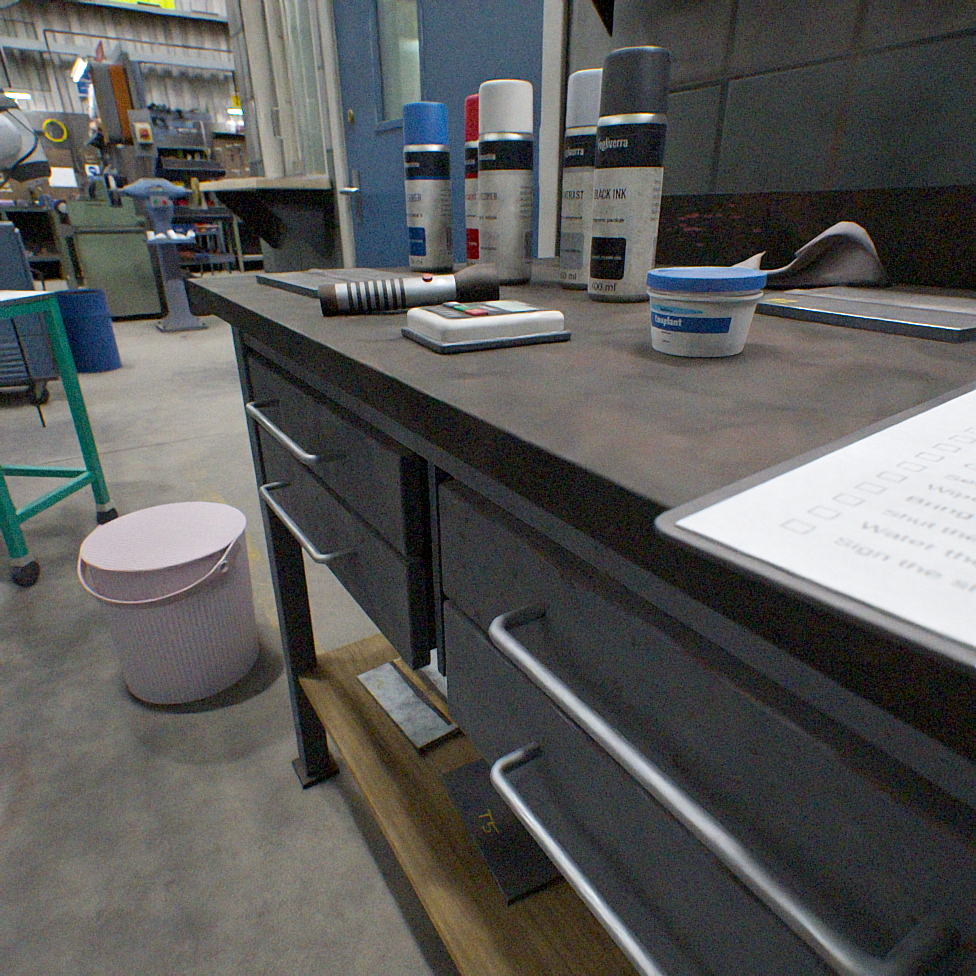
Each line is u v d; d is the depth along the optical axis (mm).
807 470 245
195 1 9406
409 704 1054
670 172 1064
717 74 962
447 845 837
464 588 482
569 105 718
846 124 831
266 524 1038
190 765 1272
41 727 1373
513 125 757
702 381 384
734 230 939
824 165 863
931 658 165
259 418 745
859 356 436
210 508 1526
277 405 816
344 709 1060
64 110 8835
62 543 2106
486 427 322
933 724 169
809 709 266
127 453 2852
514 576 416
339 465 668
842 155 842
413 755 971
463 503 454
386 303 620
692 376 395
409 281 622
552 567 377
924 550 190
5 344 3351
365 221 2078
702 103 992
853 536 198
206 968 943
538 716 430
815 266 739
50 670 1538
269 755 1290
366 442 588
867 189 784
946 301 576
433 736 991
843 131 835
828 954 217
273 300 718
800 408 332
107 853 1108
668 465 264
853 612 164
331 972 933
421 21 1566
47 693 1466
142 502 2385
